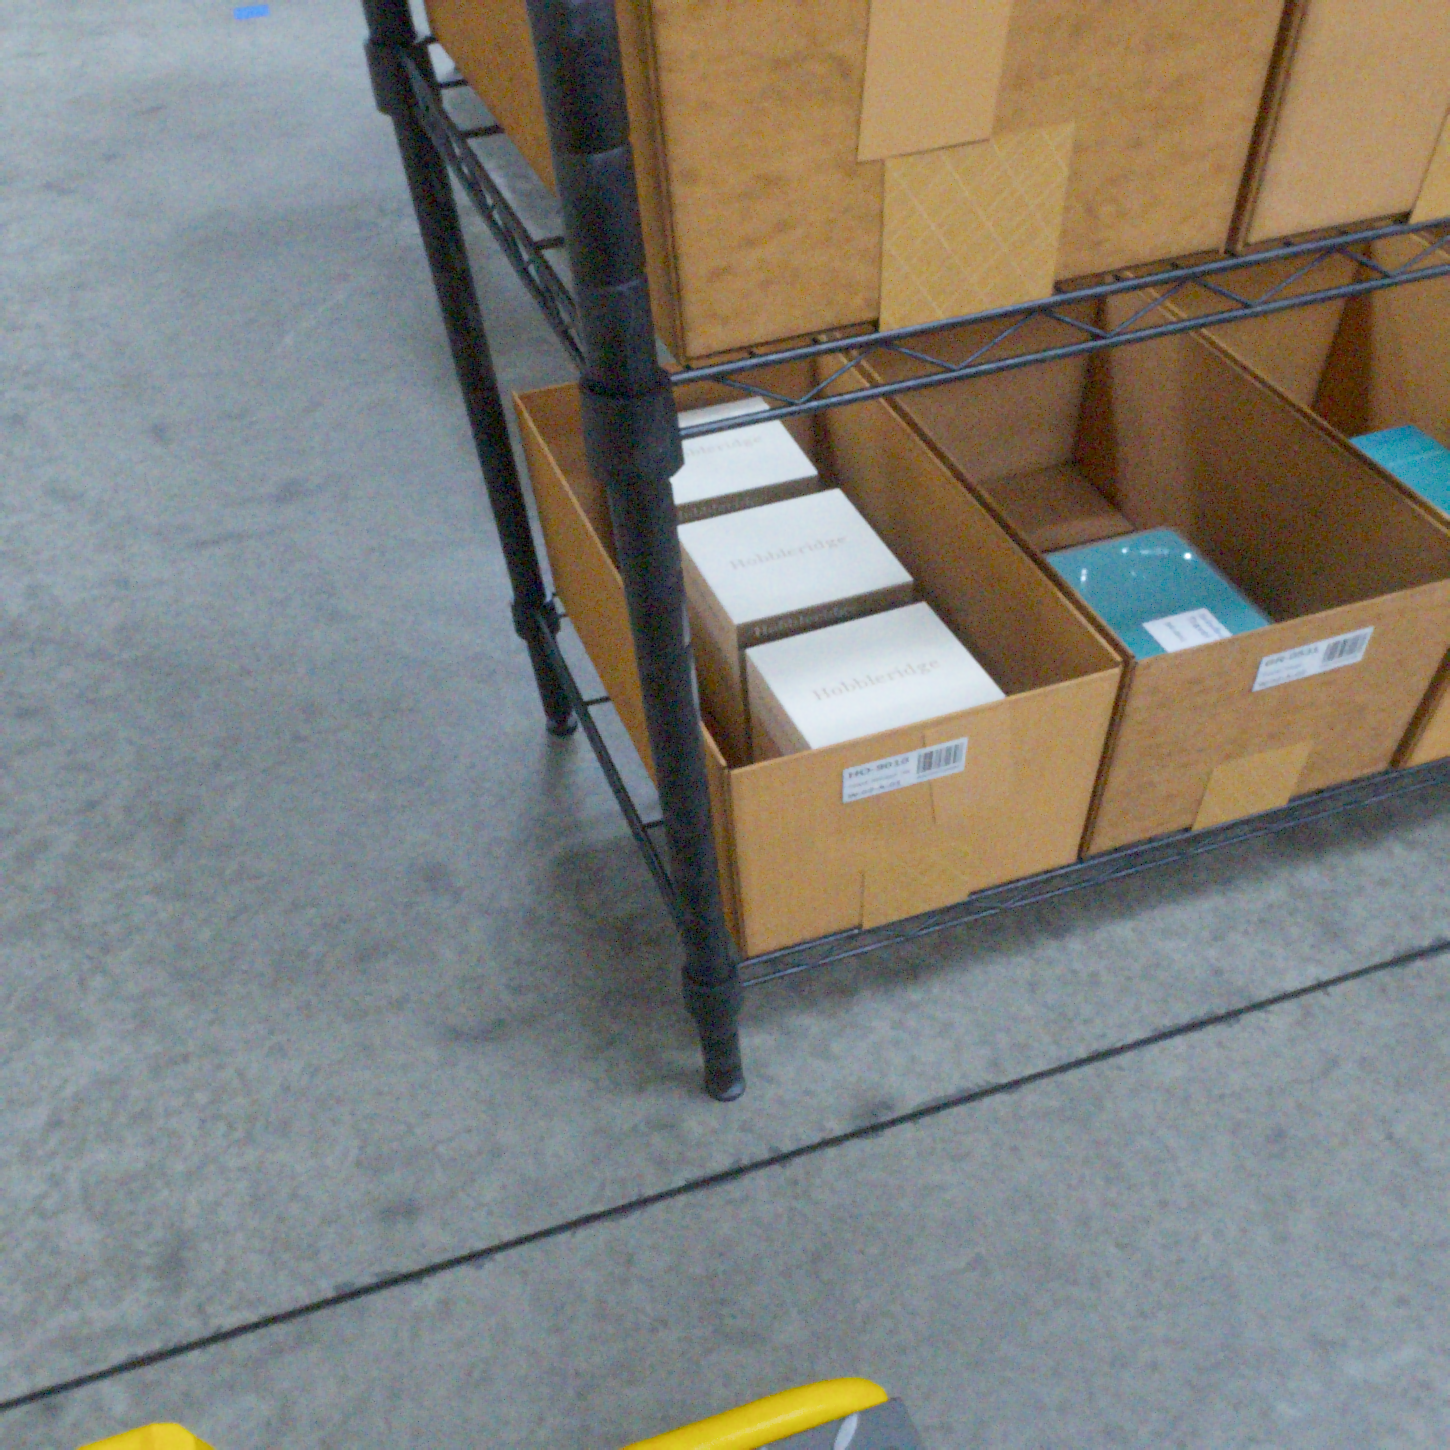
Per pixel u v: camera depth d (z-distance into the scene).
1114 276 0.570
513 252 0.652
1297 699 0.862
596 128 0.437
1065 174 0.517
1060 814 0.872
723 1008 0.890
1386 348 1.167
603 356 0.504
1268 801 0.950
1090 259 0.552
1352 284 0.608
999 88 0.483
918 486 0.953
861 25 0.451
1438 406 1.134
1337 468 0.911
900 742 0.758
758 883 0.821
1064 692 0.773
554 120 0.438
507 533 1.082
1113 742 0.836
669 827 0.744
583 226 0.464
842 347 0.543
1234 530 1.041
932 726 0.757
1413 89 0.538
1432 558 0.857
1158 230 0.552
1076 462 1.232
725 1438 0.634
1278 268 1.138
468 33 0.691
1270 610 1.033
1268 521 0.998
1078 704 0.786
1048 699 0.773
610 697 1.053
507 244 0.670
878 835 0.823
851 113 0.472
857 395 0.565
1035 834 0.881
